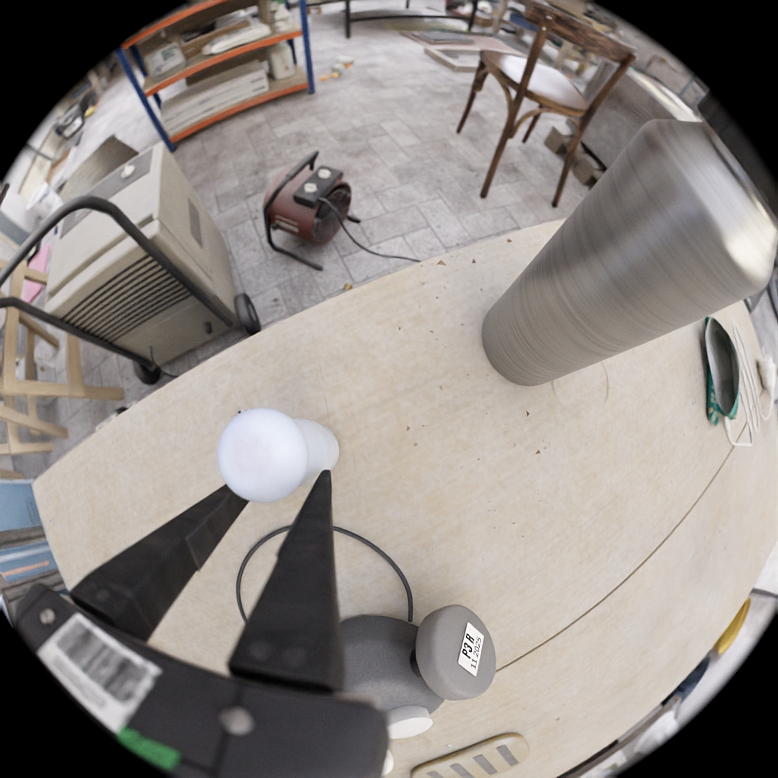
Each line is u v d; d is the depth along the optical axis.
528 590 0.244
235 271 1.048
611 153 0.976
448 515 0.252
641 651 0.232
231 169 1.129
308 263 1.048
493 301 0.283
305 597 0.077
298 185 0.805
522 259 0.294
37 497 0.218
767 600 0.505
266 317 1.028
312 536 0.109
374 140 1.189
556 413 0.271
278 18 0.687
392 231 1.105
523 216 1.161
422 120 1.236
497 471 0.260
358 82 1.287
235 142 1.162
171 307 0.684
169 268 0.532
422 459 0.258
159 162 0.477
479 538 0.250
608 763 0.382
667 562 0.253
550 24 0.356
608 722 0.209
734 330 0.312
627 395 0.279
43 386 0.587
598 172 1.121
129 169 0.460
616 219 0.095
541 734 0.209
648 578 0.249
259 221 1.086
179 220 0.569
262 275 1.051
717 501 0.269
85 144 1.189
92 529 0.223
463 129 1.241
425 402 0.265
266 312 1.030
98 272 0.431
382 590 0.239
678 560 0.254
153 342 0.778
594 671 0.228
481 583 0.244
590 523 0.257
